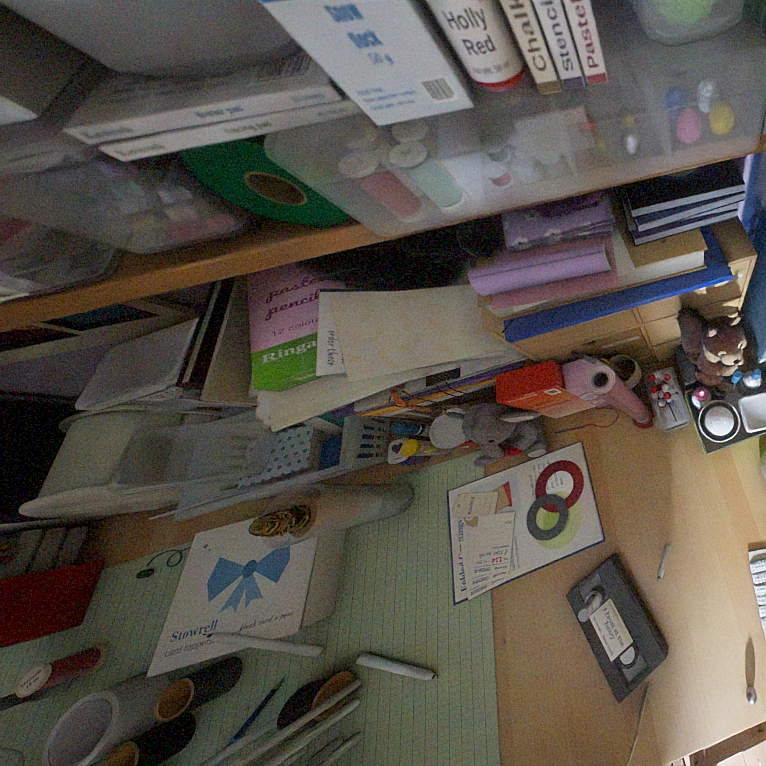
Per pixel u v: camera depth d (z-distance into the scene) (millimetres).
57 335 423
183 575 495
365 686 474
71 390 529
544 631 500
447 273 407
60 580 503
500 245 341
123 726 434
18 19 152
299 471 567
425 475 592
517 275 293
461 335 383
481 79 173
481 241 314
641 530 553
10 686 480
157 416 516
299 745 396
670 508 566
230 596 482
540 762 442
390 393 453
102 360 437
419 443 538
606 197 338
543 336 416
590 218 325
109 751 428
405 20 143
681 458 600
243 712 465
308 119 174
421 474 592
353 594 520
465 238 304
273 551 506
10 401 488
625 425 626
